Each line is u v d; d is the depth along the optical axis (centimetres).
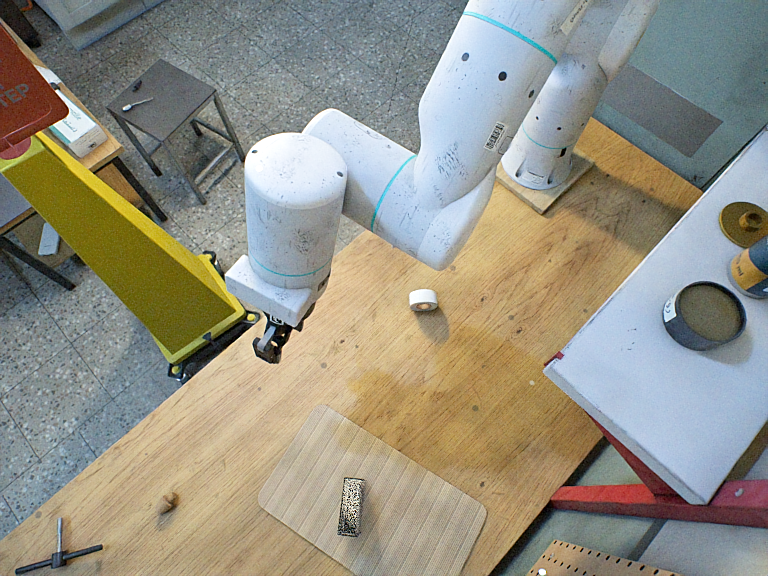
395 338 98.9
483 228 108.5
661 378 48.0
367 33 250.9
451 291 102.7
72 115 161.8
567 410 92.8
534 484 87.8
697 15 165.3
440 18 254.3
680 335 48.2
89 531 86.1
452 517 85.7
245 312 178.8
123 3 250.0
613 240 106.7
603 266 104.3
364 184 51.4
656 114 200.7
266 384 95.7
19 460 172.1
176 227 208.0
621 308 50.9
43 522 86.8
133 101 180.9
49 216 105.9
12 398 180.7
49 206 104.3
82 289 197.5
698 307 48.2
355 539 84.6
